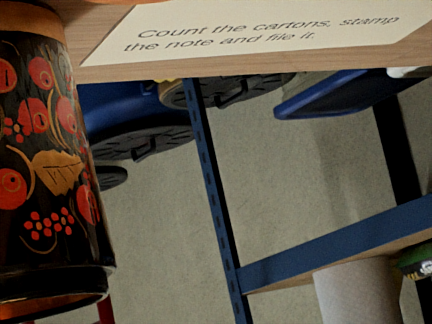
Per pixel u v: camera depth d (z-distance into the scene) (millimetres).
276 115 1940
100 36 411
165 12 398
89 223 347
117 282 3332
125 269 3281
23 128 338
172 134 2688
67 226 337
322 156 2450
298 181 2532
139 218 3180
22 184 332
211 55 462
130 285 3264
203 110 2038
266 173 2635
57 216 336
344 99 1930
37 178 335
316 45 481
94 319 3491
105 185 3115
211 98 2422
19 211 328
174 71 478
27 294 327
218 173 2017
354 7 439
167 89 2293
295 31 454
